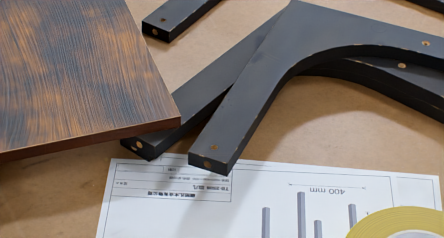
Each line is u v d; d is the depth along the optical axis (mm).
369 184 963
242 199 943
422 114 1052
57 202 933
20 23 1079
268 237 904
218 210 930
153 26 1141
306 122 1037
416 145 1012
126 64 1023
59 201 934
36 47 1044
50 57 1030
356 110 1055
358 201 944
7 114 955
